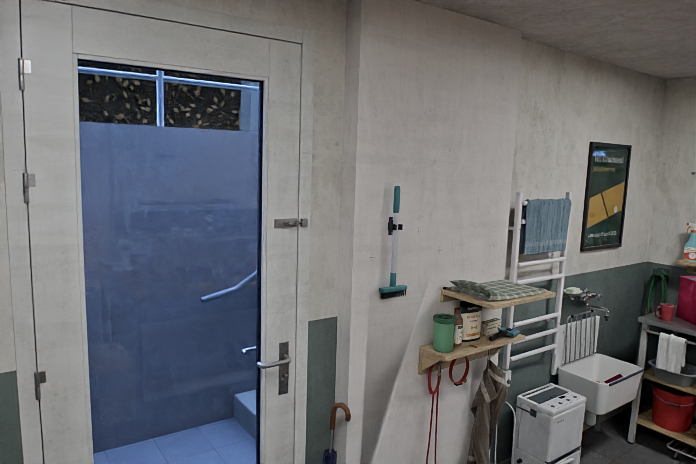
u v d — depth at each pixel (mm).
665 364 3209
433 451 2608
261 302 2060
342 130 2156
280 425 2171
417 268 2371
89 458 1742
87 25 1566
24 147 1555
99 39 1591
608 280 3601
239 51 1856
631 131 3521
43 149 1543
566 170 3128
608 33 2546
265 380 2103
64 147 1575
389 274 2277
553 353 3174
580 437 3005
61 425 1672
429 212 2368
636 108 3522
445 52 2297
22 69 1472
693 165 3611
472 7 2226
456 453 2717
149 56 1683
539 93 2880
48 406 1643
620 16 2255
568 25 2439
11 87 1471
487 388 2654
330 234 2190
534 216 2823
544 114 2931
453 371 2613
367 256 2193
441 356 2328
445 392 2599
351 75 2089
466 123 2432
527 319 3096
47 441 1653
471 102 2433
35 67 1502
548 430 2821
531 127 2877
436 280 2454
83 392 1700
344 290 2212
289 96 1995
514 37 2550
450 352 2374
